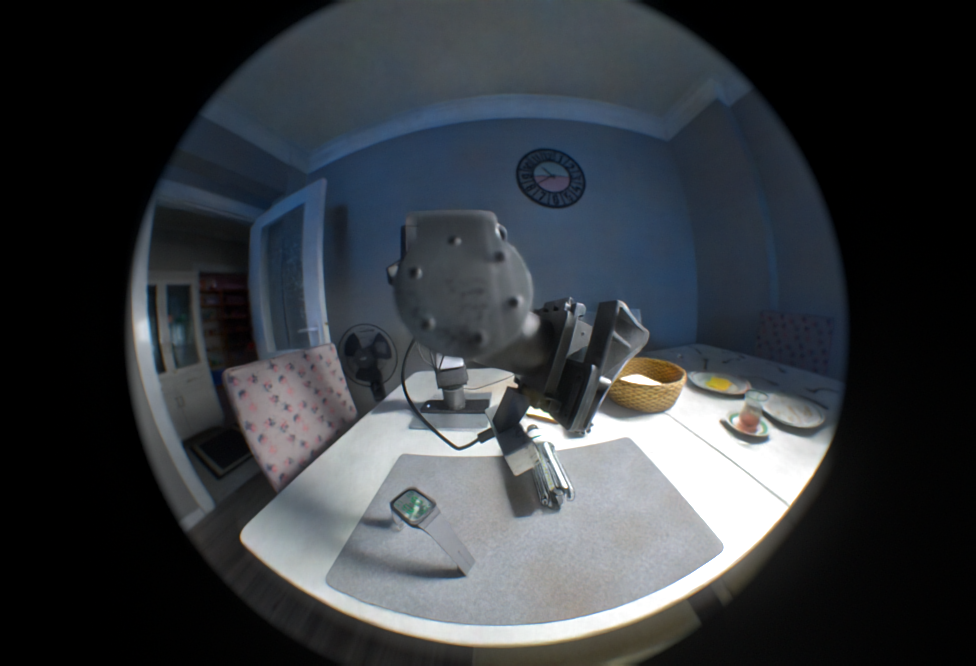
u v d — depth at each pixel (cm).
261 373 39.2
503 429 16.4
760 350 57.9
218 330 225.2
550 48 51.7
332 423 62.1
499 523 20.5
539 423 45.0
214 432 98.1
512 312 8.0
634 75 55.7
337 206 122.0
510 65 67.2
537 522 20.0
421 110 98.8
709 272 102.9
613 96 79.8
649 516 16.0
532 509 22.2
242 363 287.6
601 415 43.6
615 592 8.6
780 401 20.2
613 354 14.8
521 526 19.7
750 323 71.7
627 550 12.8
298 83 41.1
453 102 96.6
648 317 124.0
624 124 98.7
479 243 7.9
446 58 59.4
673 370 45.6
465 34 43.9
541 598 10.1
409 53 51.0
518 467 13.4
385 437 41.8
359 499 23.3
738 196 60.2
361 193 120.2
